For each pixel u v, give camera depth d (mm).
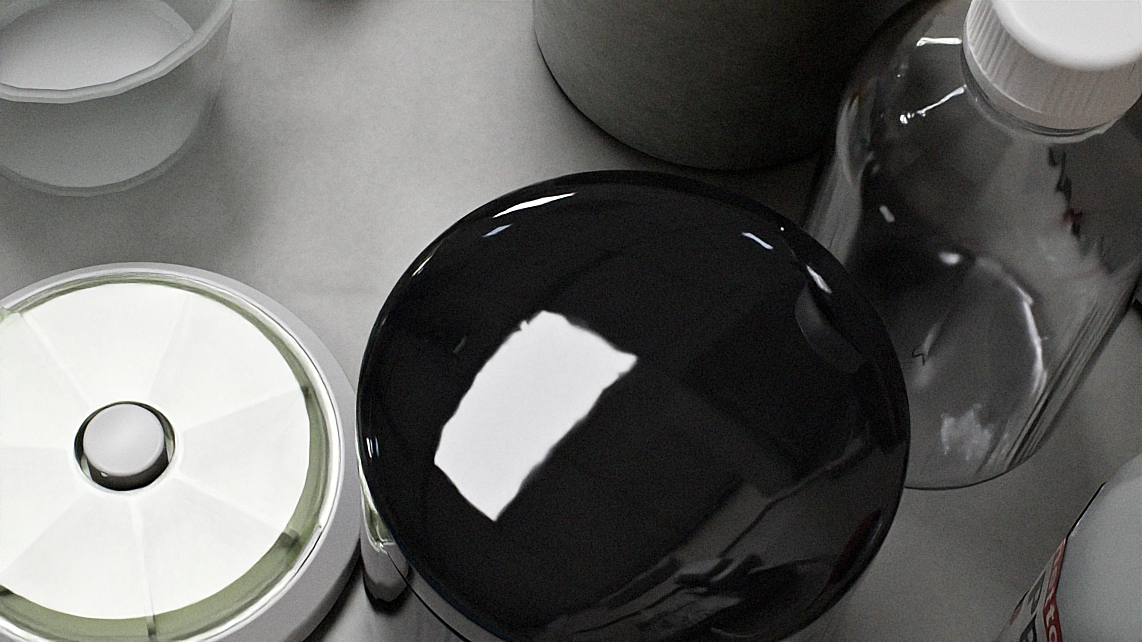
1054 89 389
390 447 396
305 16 534
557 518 390
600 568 387
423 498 392
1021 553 491
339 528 466
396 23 535
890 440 404
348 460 472
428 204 516
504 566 387
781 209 522
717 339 405
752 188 524
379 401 400
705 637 386
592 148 525
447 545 389
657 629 386
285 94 525
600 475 392
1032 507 496
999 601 486
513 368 400
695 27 465
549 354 401
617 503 391
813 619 393
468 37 535
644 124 510
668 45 475
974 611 484
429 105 527
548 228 414
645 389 399
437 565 389
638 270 410
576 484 392
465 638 400
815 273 416
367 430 399
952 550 490
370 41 533
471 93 529
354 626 473
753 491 394
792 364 405
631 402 398
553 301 406
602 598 386
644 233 415
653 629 385
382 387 401
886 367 411
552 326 404
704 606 387
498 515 390
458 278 409
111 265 490
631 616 386
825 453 399
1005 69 392
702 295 409
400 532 392
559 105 529
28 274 501
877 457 402
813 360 406
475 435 395
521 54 534
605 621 385
